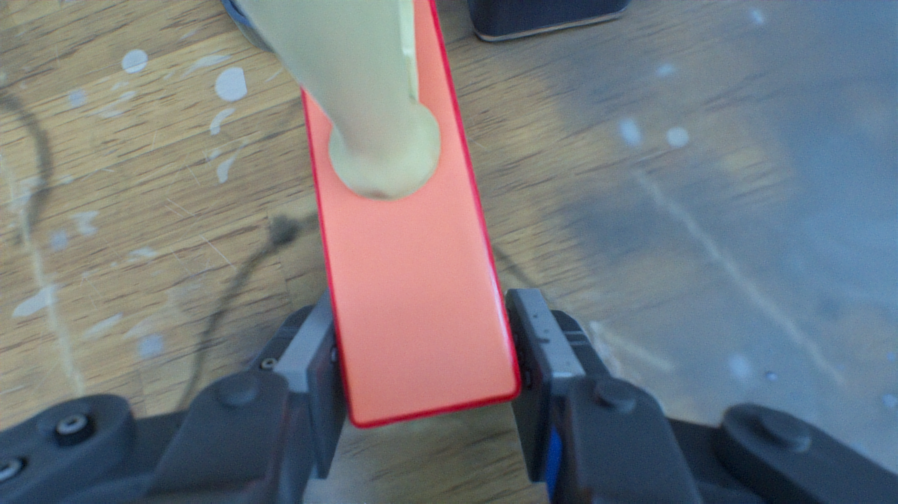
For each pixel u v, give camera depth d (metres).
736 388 0.136
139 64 0.177
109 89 0.175
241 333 0.151
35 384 0.153
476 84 0.164
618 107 0.158
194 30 0.178
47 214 0.166
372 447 0.140
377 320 0.072
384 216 0.076
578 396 0.057
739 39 0.160
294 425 0.059
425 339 0.071
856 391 0.133
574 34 0.165
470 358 0.070
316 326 0.076
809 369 0.135
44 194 0.168
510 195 0.154
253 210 0.160
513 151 0.157
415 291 0.073
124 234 0.162
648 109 0.157
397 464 0.139
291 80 0.170
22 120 0.176
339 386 0.079
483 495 0.135
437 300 0.072
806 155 0.149
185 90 0.173
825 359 0.135
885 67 0.153
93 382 0.151
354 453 0.140
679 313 0.141
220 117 0.169
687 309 0.142
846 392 0.133
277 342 0.078
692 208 0.148
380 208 0.076
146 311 0.155
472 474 0.136
